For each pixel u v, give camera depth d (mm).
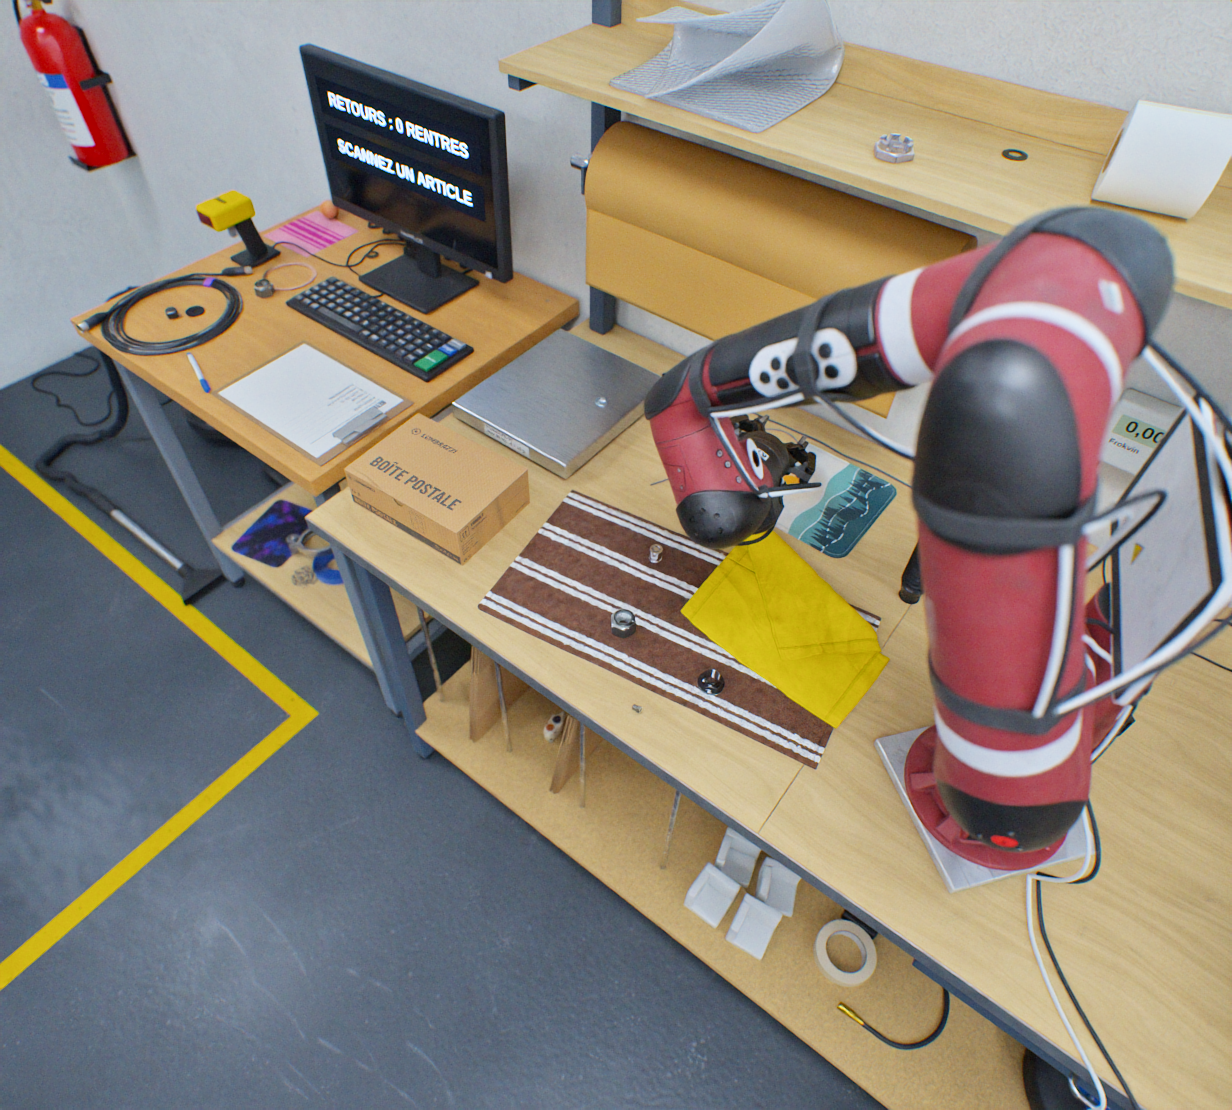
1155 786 1096
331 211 1993
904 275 635
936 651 595
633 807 1823
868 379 661
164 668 2226
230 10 1968
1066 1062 902
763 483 910
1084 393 448
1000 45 1052
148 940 1776
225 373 1614
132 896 1835
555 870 1889
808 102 1106
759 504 880
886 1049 1522
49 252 2907
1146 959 954
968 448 468
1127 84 997
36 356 3041
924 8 1079
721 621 1255
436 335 1675
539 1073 1626
